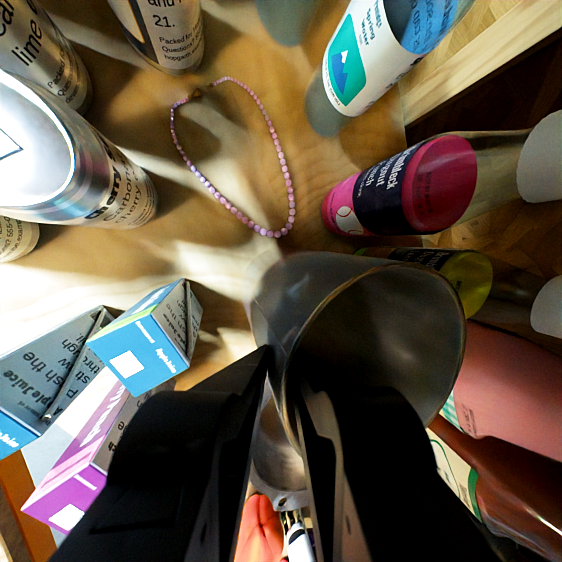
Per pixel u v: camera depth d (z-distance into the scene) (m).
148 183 0.178
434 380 0.133
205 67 0.204
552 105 0.259
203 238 0.232
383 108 0.272
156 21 0.145
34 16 0.125
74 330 0.171
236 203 0.236
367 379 0.166
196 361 0.259
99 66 0.182
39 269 0.195
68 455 0.148
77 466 0.134
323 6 0.227
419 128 0.384
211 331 0.257
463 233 0.402
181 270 0.231
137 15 0.144
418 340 0.146
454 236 0.418
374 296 0.181
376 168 0.181
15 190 0.097
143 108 0.195
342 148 0.265
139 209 0.164
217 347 0.264
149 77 0.192
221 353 0.268
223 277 0.248
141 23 0.148
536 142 0.101
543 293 0.136
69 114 0.103
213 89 0.209
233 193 0.233
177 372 0.137
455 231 0.412
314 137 0.250
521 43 0.205
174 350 0.133
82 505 0.135
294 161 0.248
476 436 0.226
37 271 0.194
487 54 0.224
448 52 0.313
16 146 0.093
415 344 0.148
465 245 0.409
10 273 0.190
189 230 0.226
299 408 0.084
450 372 0.127
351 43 0.157
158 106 0.198
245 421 0.080
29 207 0.100
